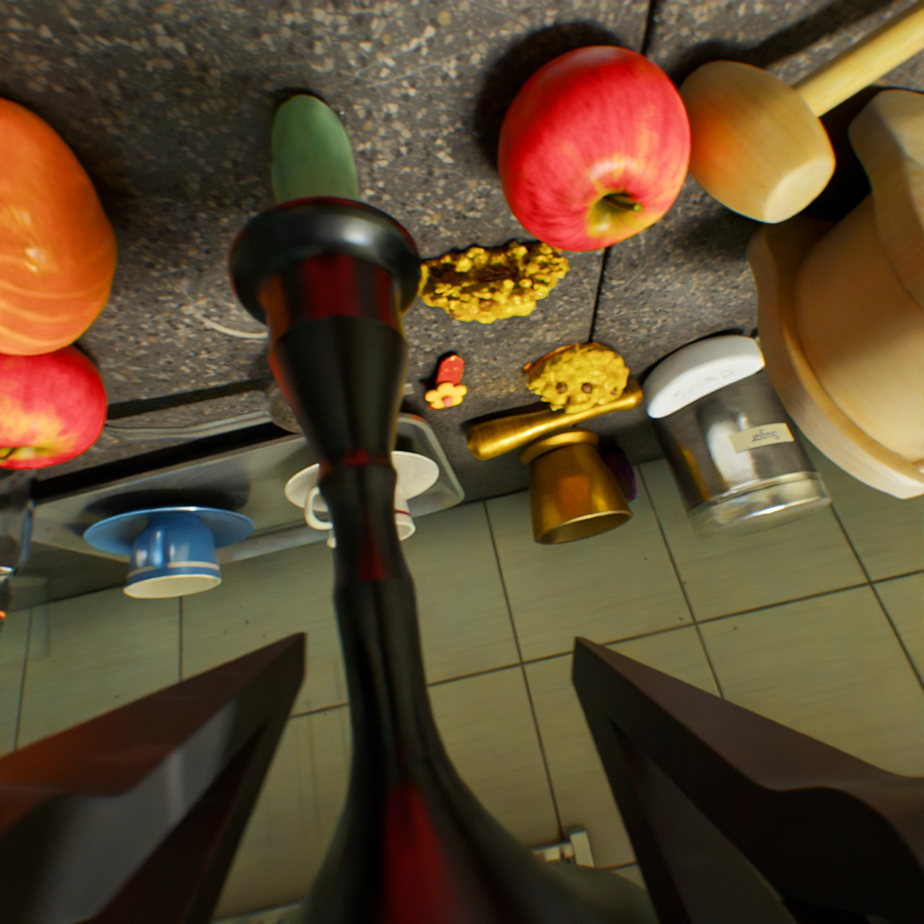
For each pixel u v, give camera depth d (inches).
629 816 3.46
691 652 22.56
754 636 22.54
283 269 5.62
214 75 6.83
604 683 3.90
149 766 2.30
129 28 6.21
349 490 4.98
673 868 3.01
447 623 24.04
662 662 22.53
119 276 9.39
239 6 6.24
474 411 17.16
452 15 6.78
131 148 7.44
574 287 12.39
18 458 9.98
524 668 23.00
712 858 3.08
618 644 22.97
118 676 24.67
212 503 19.37
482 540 25.32
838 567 23.23
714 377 16.28
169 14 6.17
